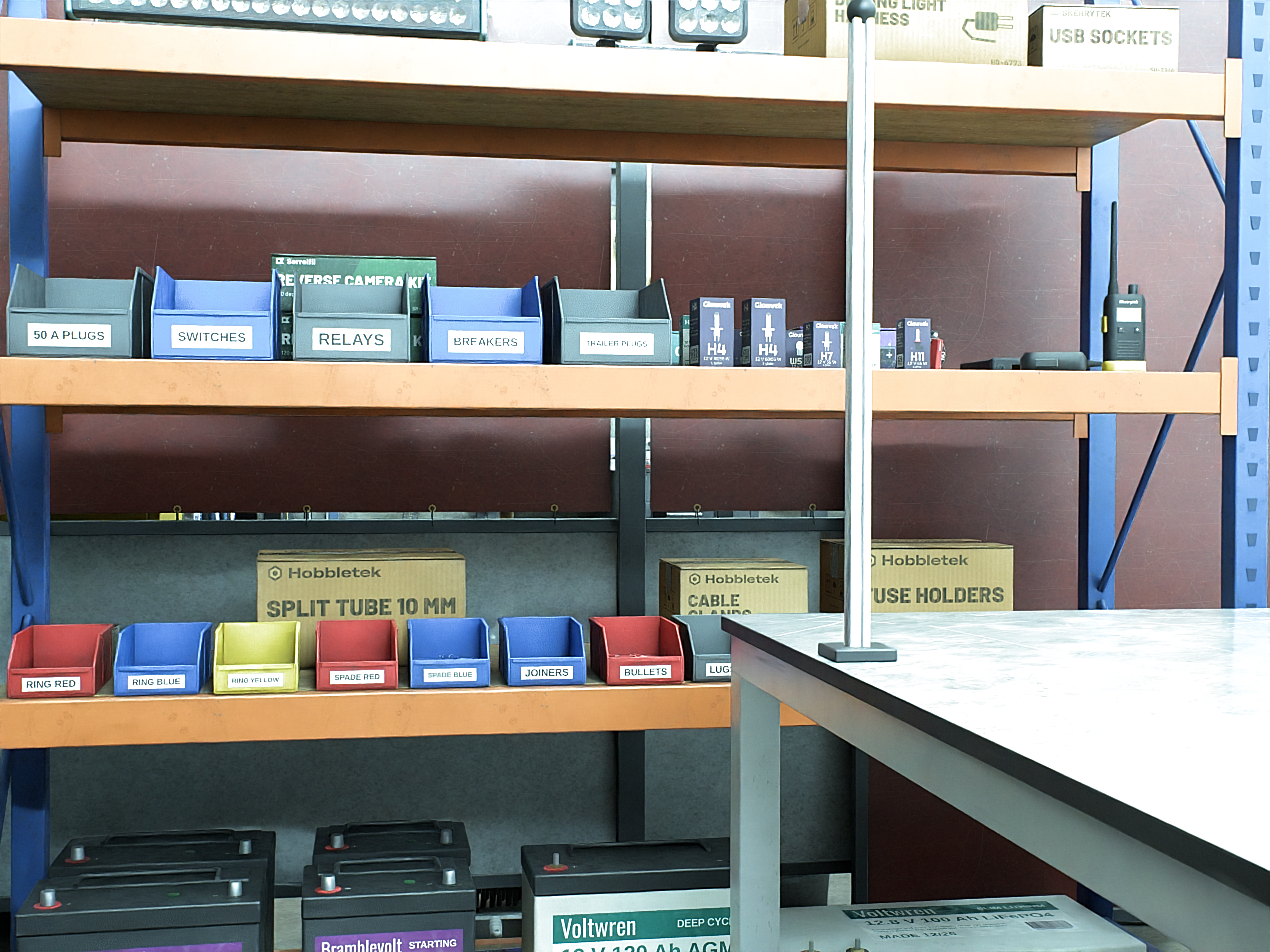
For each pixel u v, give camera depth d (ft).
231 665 6.739
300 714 6.759
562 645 7.555
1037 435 9.808
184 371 6.655
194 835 8.001
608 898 7.213
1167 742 3.526
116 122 8.056
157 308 6.791
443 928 7.059
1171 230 9.933
